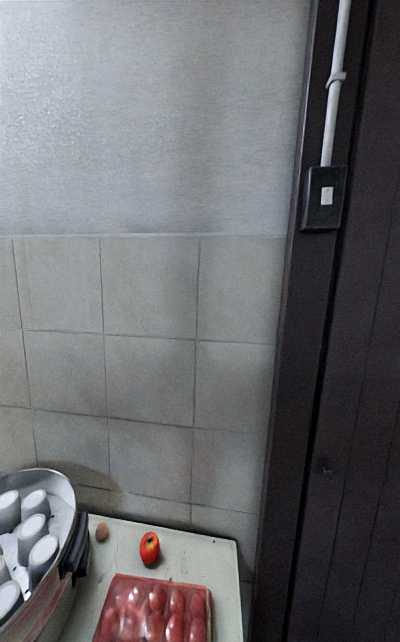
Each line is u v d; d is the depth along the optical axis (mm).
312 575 625
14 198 617
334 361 516
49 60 542
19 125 580
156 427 669
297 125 489
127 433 688
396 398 510
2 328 693
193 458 668
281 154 503
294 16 457
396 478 542
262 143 504
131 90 526
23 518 586
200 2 477
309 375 529
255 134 504
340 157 445
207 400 628
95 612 525
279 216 525
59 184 591
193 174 537
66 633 492
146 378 645
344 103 429
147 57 510
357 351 505
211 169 530
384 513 562
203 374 617
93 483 743
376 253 466
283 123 492
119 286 609
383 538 574
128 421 680
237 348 590
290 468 577
